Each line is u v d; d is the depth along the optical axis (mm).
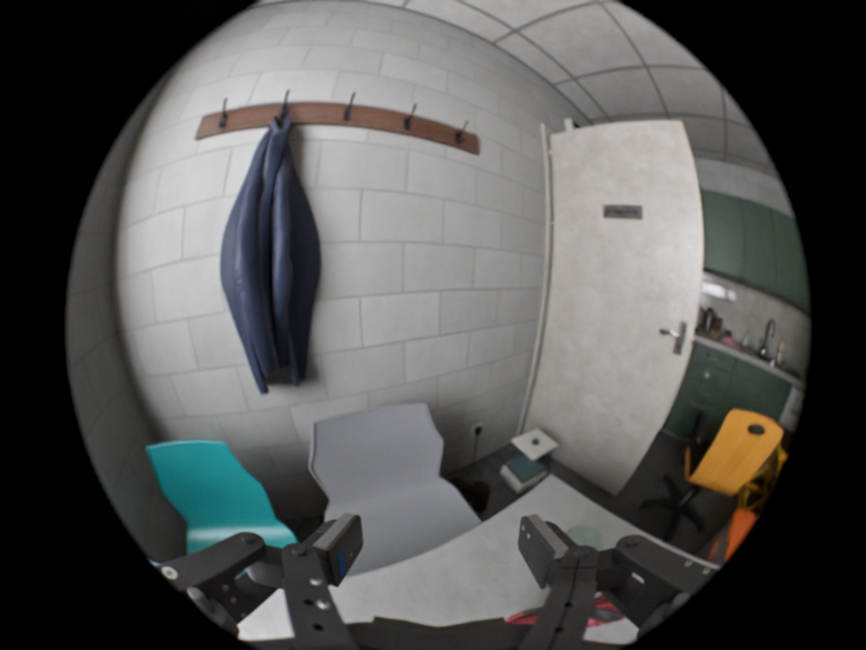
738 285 810
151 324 354
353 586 191
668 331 676
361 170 642
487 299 1058
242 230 398
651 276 761
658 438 1241
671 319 695
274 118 380
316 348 724
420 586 210
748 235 499
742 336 803
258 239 451
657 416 747
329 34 309
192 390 484
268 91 348
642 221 738
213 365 528
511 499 1048
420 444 696
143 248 277
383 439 653
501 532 320
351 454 611
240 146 394
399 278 820
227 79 208
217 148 346
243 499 393
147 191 214
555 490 404
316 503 840
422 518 590
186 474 288
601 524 280
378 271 774
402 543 491
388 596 183
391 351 875
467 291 988
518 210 1031
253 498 409
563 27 314
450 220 862
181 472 276
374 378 864
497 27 468
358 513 571
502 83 774
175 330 424
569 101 1068
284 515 752
